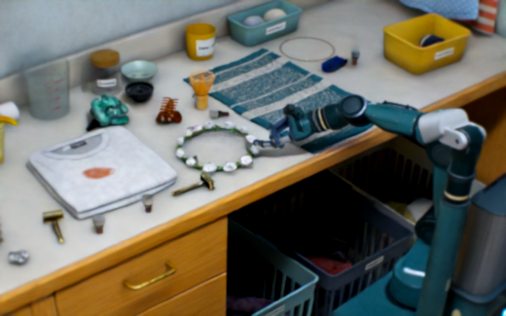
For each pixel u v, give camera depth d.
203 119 2.374
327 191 3.103
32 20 2.312
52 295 1.914
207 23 2.677
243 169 2.202
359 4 2.954
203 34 2.644
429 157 2.041
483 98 2.957
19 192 2.106
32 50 2.362
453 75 2.596
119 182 2.099
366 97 2.483
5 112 2.306
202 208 2.076
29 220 2.025
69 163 2.155
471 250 1.819
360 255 3.200
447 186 1.685
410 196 3.421
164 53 2.633
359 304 2.101
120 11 2.479
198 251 2.149
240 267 2.959
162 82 2.521
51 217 2.010
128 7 2.489
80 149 2.202
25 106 2.408
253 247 2.862
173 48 2.645
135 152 2.195
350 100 2.117
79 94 2.462
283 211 3.410
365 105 2.101
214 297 2.285
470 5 2.631
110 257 1.954
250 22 2.688
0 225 1.922
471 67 2.638
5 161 2.204
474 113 3.014
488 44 2.761
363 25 2.832
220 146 2.277
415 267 2.088
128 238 1.988
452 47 2.597
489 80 2.579
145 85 2.445
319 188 3.129
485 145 3.035
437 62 2.599
